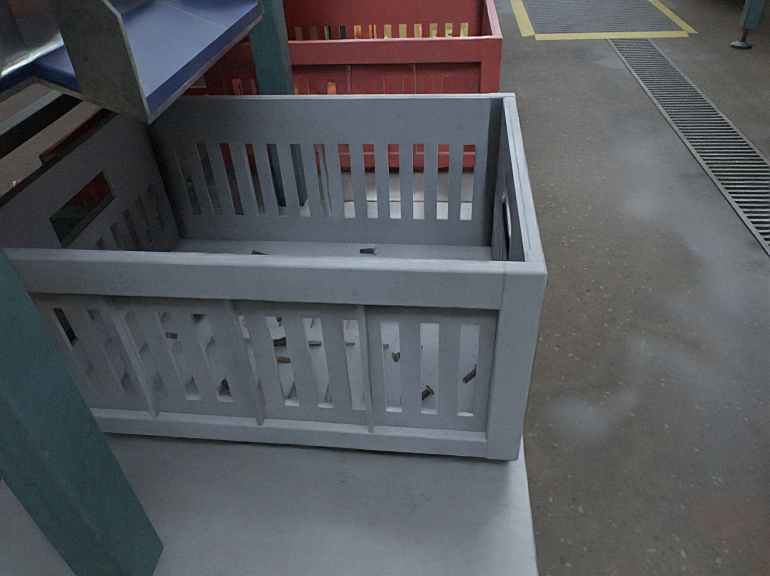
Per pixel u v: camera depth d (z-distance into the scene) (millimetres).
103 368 441
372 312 375
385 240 675
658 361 886
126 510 358
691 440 769
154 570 396
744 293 1004
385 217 656
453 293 348
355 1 977
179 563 401
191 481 453
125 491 356
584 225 1201
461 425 434
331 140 606
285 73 684
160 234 660
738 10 2516
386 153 608
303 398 436
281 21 663
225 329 400
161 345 418
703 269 1064
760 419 791
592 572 638
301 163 769
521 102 1769
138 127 607
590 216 1228
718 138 1509
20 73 315
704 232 1160
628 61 2045
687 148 1473
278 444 477
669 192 1293
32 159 1596
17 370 263
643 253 1112
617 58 2065
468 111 571
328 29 1082
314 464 460
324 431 445
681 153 1444
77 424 308
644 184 1327
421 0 967
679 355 894
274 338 556
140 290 376
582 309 990
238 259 357
